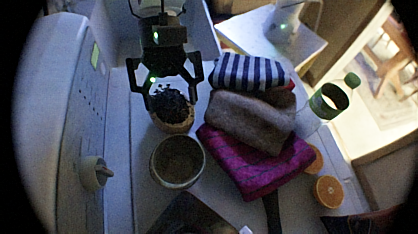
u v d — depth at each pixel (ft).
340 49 4.730
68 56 0.900
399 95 6.845
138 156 1.208
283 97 1.445
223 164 1.134
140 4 0.801
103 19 2.633
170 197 1.112
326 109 1.052
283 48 2.688
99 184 0.840
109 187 1.115
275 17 2.516
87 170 0.805
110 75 1.505
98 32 2.404
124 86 1.507
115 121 1.342
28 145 0.615
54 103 0.754
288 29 2.566
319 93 1.072
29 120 0.657
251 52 2.526
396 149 3.544
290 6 2.281
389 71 6.234
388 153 3.750
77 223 0.690
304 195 1.237
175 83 1.553
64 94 0.805
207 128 1.306
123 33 3.315
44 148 0.650
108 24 2.854
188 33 3.680
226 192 1.177
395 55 5.878
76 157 0.798
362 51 7.923
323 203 1.120
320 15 4.921
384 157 3.901
